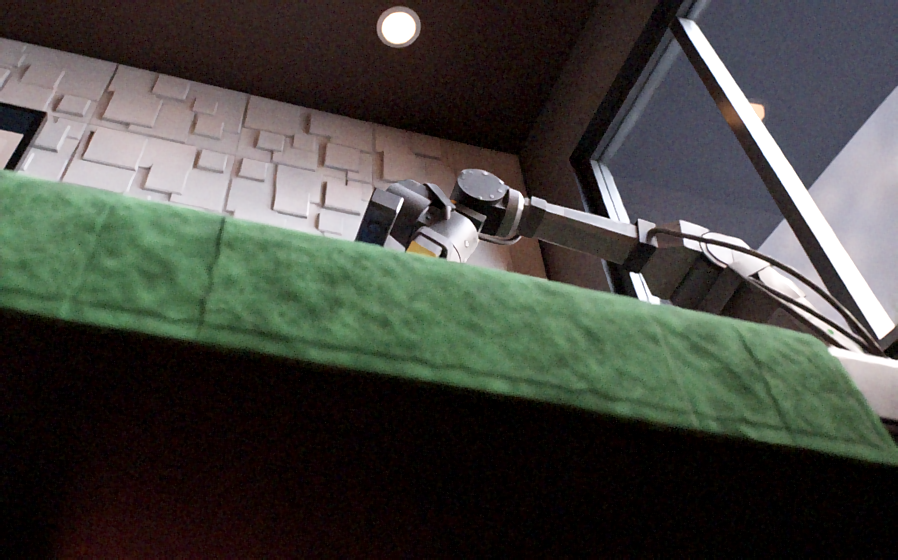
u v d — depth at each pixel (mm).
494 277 298
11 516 373
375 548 384
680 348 291
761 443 265
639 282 2092
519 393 251
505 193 837
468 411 299
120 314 234
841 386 299
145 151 2476
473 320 272
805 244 1478
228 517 366
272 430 312
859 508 345
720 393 277
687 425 260
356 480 338
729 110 1812
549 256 2551
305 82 2843
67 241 251
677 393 271
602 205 2351
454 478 334
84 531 381
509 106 2891
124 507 362
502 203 822
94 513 367
